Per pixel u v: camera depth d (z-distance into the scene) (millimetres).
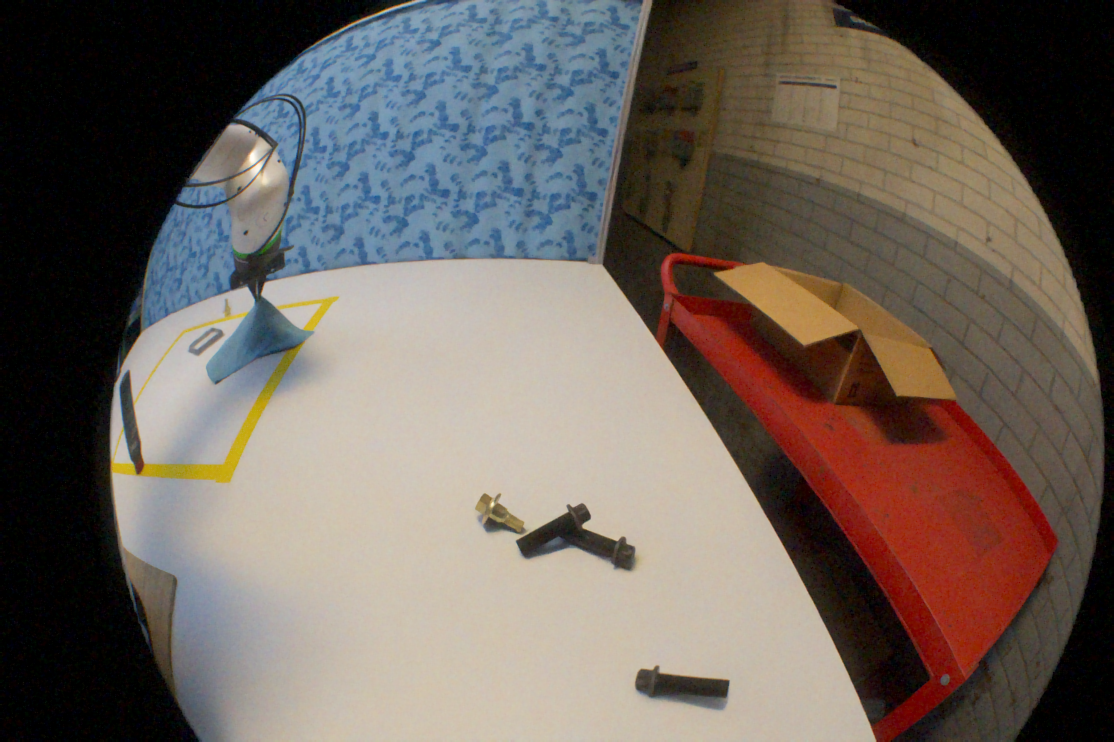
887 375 600
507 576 404
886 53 569
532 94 874
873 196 1014
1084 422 382
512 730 289
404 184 954
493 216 1078
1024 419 629
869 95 823
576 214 1127
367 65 647
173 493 351
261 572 332
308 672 275
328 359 648
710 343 755
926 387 626
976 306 743
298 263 982
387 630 333
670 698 330
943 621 375
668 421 638
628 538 463
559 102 912
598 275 1119
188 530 325
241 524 366
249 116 505
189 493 365
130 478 311
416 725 273
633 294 3096
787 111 1269
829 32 772
